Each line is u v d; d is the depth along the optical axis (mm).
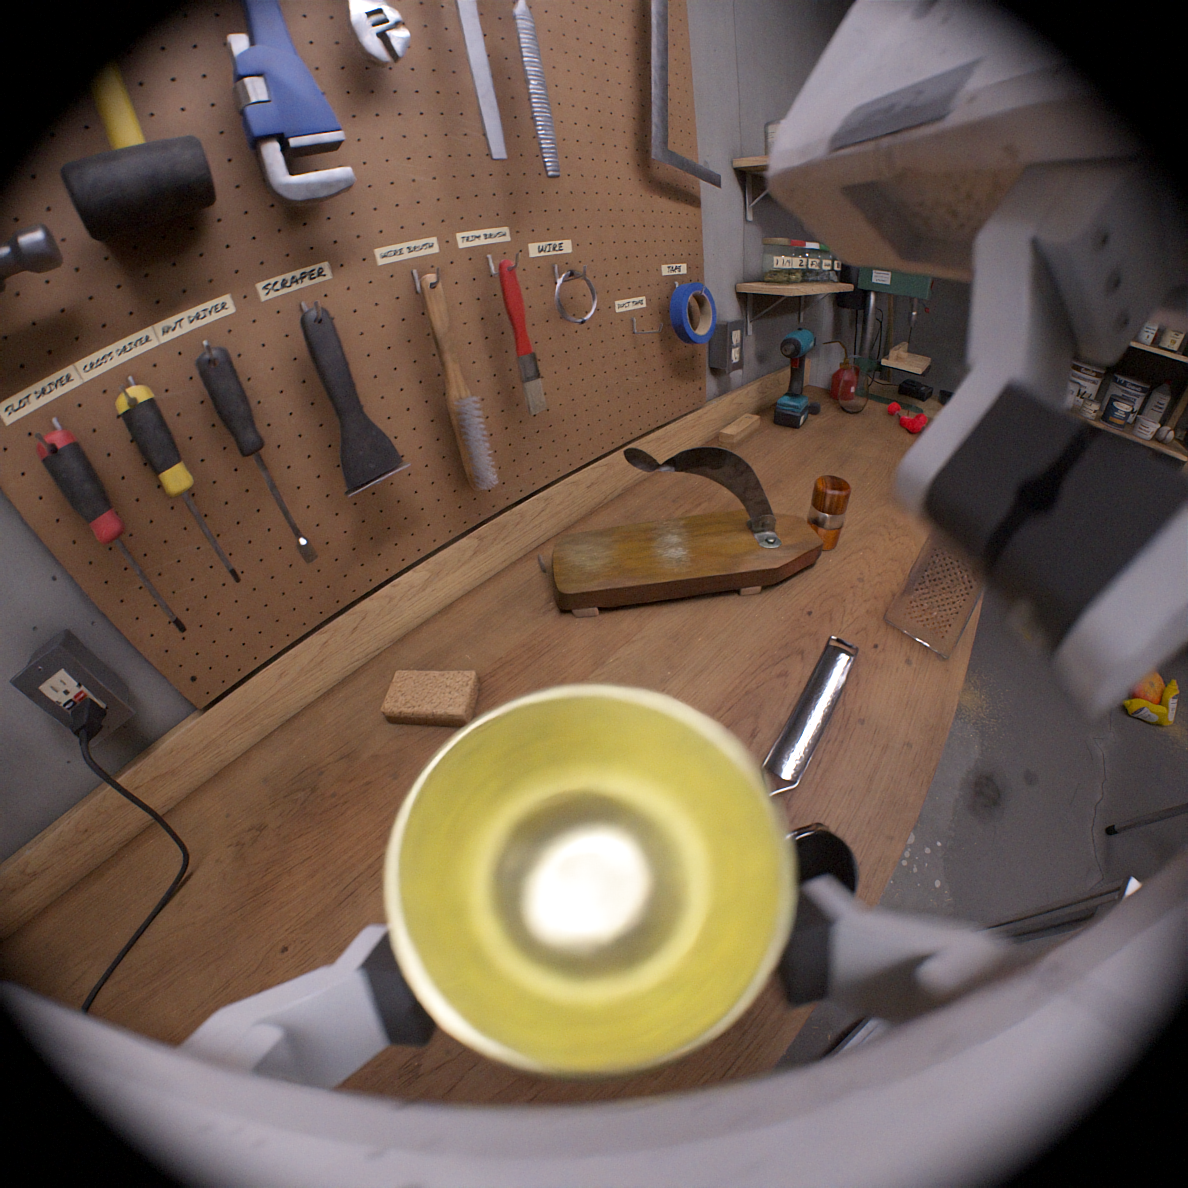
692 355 780
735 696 465
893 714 411
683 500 777
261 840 372
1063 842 820
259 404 337
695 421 891
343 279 336
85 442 227
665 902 91
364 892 335
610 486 786
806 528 603
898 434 942
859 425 992
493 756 89
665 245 601
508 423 568
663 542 613
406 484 500
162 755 373
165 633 341
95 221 141
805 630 520
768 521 588
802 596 564
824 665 470
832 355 1398
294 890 332
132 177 140
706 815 91
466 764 82
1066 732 1066
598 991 73
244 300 280
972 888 831
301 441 385
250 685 443
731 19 433
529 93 302
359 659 555
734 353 834
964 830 958
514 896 92
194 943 276
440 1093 205
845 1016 695
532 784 103
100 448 239
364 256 337
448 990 51
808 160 56
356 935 303
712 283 762
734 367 855
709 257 720
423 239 367
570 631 569
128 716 310
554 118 372
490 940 79
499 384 529
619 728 93
